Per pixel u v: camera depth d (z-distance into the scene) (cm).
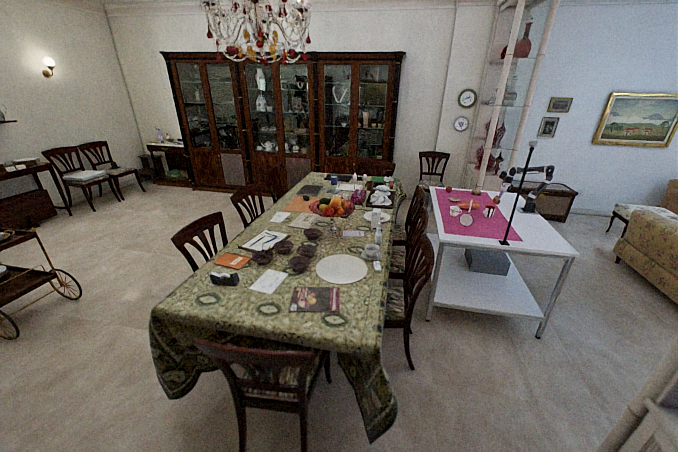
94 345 222.7
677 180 409.5
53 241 365.0
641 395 114.5
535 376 205.7
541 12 383.1
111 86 515.0
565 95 416.0
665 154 422.4
